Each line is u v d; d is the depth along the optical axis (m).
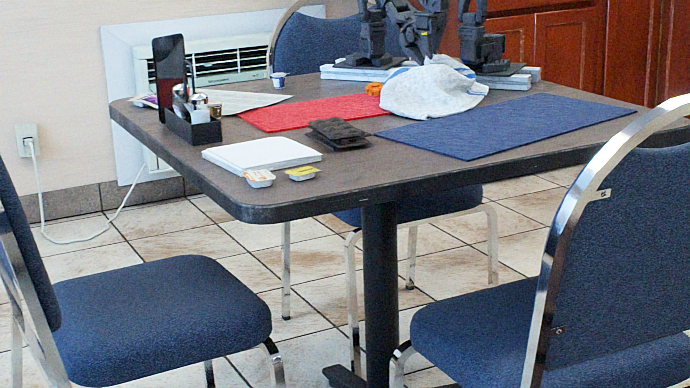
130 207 3.807
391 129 1.818
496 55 2.162
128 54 3.645
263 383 2.447
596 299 1.364
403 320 2.763
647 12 4.000
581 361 1.417
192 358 1.693
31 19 3.473
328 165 1.621
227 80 3.759
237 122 1.928
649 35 4.034
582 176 1.242
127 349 1.642
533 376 1.356
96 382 1.626
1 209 1.449
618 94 4.047
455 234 3.398
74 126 3.643
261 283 3.050
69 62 3.572
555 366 1.390
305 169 1.563
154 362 1.659
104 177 3.747
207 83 3.725
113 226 3.610
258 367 2.528
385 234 2.030
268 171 1.553
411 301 2.882
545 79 3.854
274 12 3.863
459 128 1.807
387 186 1.518
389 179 1.535
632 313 1.417
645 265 1.380
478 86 2.107
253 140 1.740
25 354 2.648
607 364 1.524
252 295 1.825
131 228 3.576
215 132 1.782
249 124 1.909
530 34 3.754
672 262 1.405
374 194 1.511
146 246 3.396
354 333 2.371
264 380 2.462
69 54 3.565
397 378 1.754
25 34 3.477
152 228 3.568
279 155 1.641
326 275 3.092
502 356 1.553
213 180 1.563
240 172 1.576
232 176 1.581
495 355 1.558
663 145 1.763
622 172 1.270
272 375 1.768
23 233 1.485
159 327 1.699
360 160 1.642
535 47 3.782
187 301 1.797
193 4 3.724
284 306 2.768
